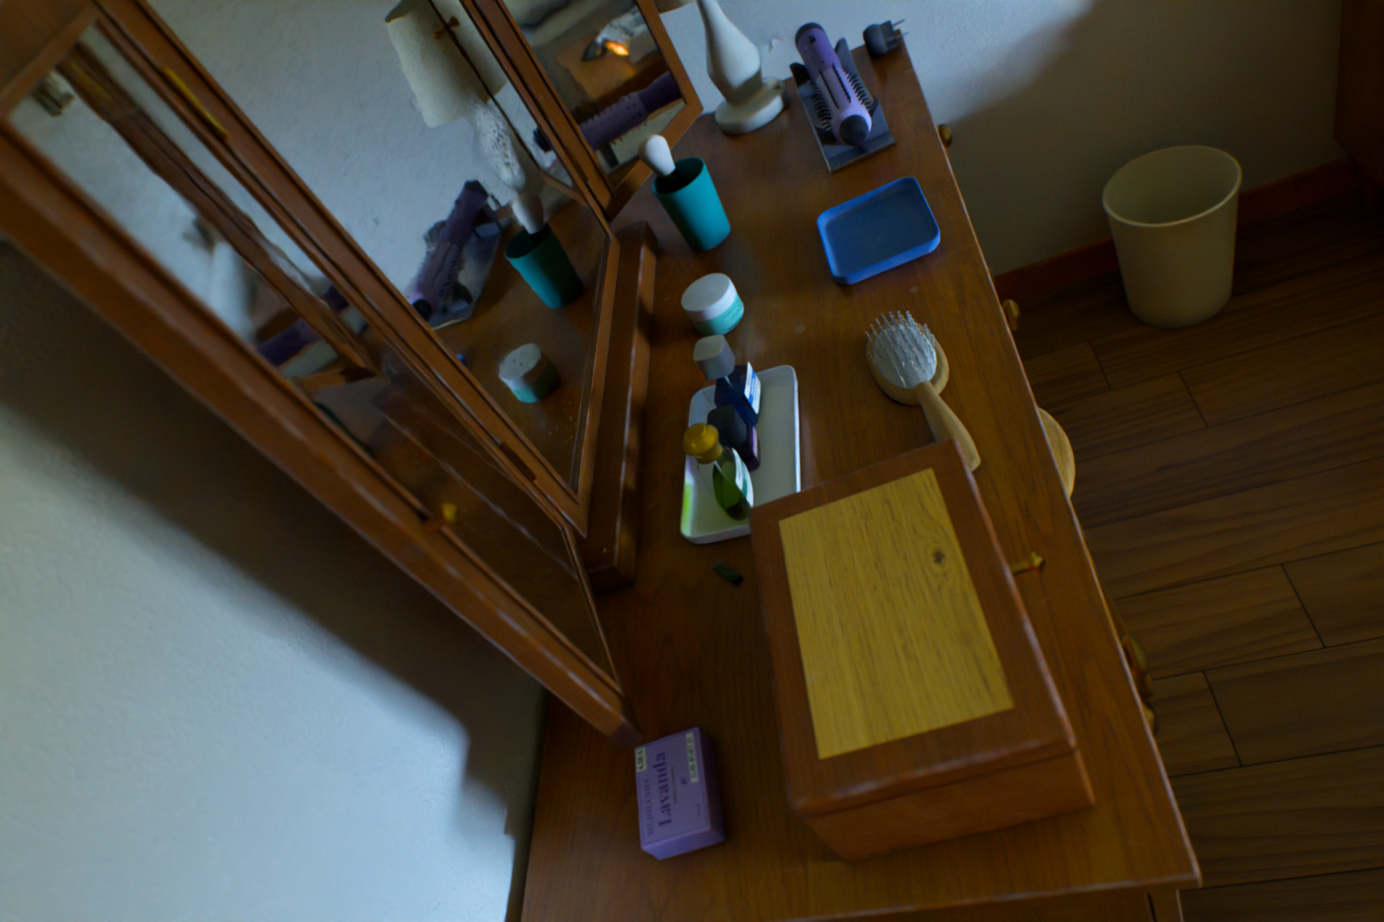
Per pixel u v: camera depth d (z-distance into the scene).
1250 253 1.707
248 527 0.569
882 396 0.856
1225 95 1.573
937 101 1.597
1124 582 1.415
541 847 0.713
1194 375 1.594
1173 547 1.414
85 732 0.439
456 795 0.679
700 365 0.858
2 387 0.449
